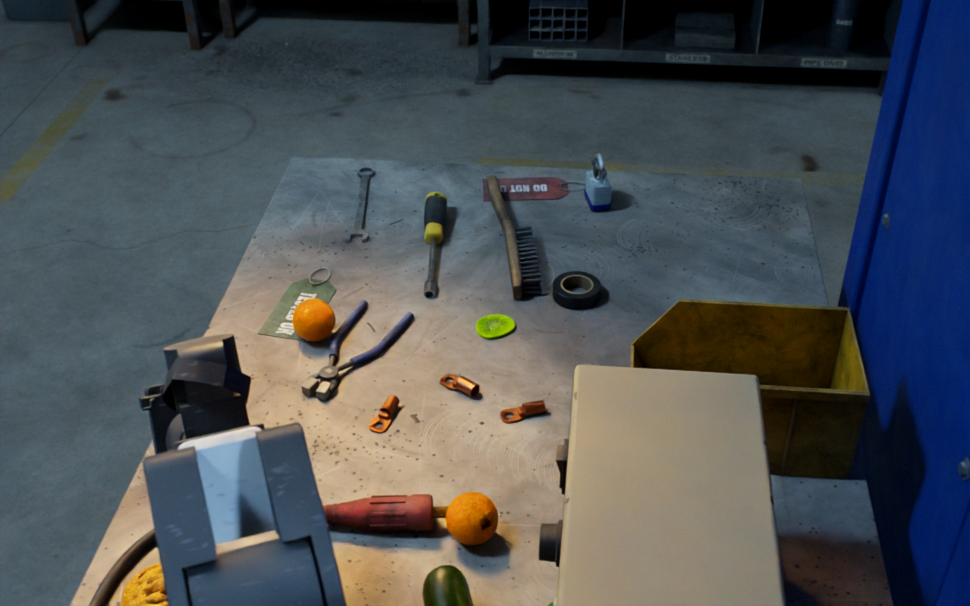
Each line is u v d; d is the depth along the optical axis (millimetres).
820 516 1204
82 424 2636
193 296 3032
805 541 1176
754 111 3841
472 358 1419
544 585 1135
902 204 1392
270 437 651
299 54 4245
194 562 610
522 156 3614
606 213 1685
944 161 1230
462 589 1070
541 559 1094
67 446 2578
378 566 1156
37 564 2304
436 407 1347
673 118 3807
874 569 1146
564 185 1748
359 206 1697
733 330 1317
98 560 1166
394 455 1284
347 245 1625
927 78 1314
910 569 1271
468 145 3675
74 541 2352
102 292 3051
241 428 866
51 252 3207
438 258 1596
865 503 1218
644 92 3963
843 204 3364
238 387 901
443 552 1170
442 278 1557
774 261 1581
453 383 1367
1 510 2423
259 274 1570
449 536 1187
